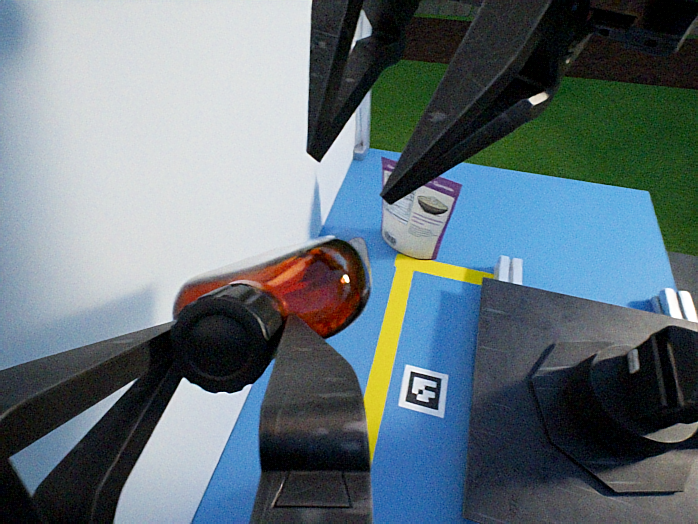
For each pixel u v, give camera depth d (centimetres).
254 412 60.0
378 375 63.1
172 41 29.8
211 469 54.1
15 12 19.2
